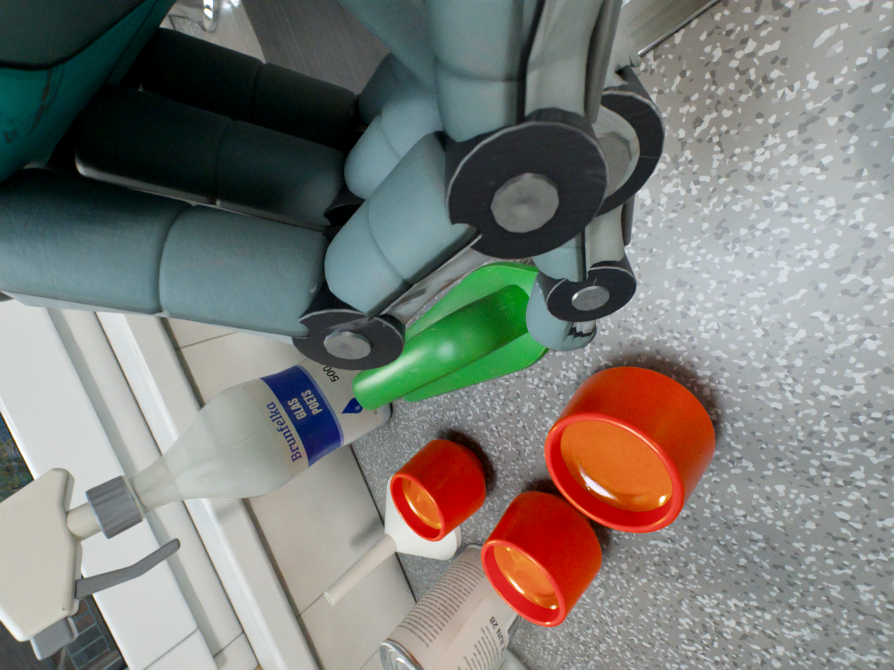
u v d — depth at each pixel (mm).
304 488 418
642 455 164
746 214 152
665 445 146
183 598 429
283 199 53
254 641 436
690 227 166
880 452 148
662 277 179
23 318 387
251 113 62
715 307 169
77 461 393
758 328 161
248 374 403
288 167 53
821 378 153
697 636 228
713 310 170
